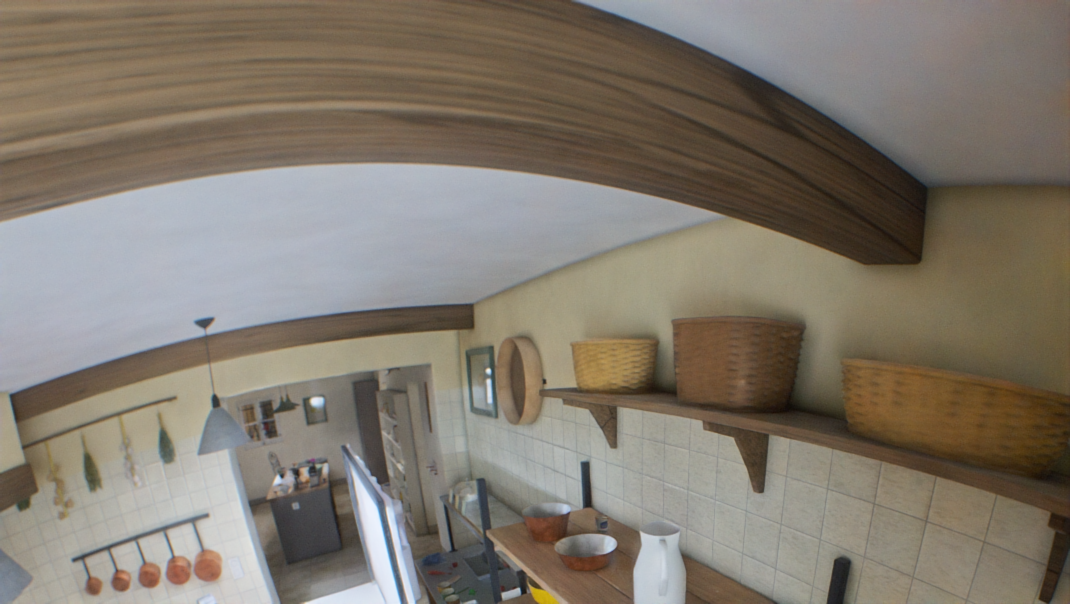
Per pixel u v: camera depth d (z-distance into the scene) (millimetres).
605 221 1089
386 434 6485
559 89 303
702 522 1500
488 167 390
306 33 152
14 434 925
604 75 317
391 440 6072
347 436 8339
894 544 1013
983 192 614
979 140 462
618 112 347
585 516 1918
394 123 254
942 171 599
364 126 244
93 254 384
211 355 1709
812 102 456
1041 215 562
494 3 220
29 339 540
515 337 2061
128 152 127
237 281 970
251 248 748
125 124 104
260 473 7367
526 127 313
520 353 2005
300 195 569
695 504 1501
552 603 1813
